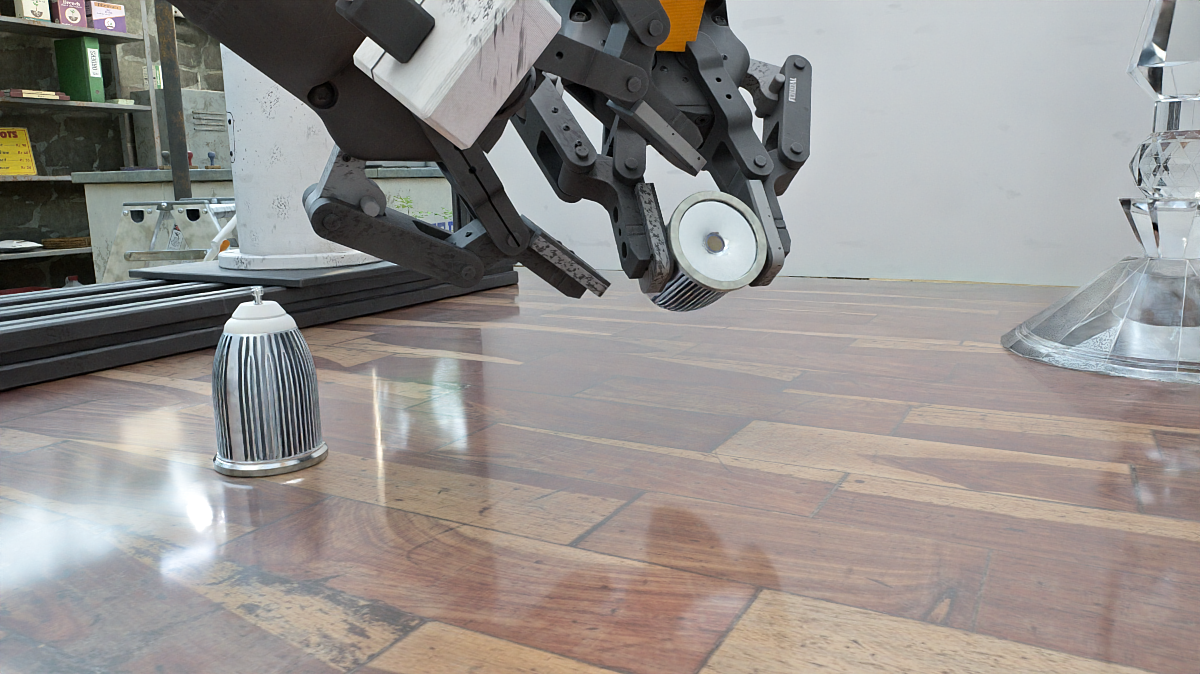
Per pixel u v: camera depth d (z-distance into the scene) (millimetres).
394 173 3958
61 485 296
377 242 280
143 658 187
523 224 298
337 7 179
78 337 463
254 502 277
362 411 383
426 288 712
